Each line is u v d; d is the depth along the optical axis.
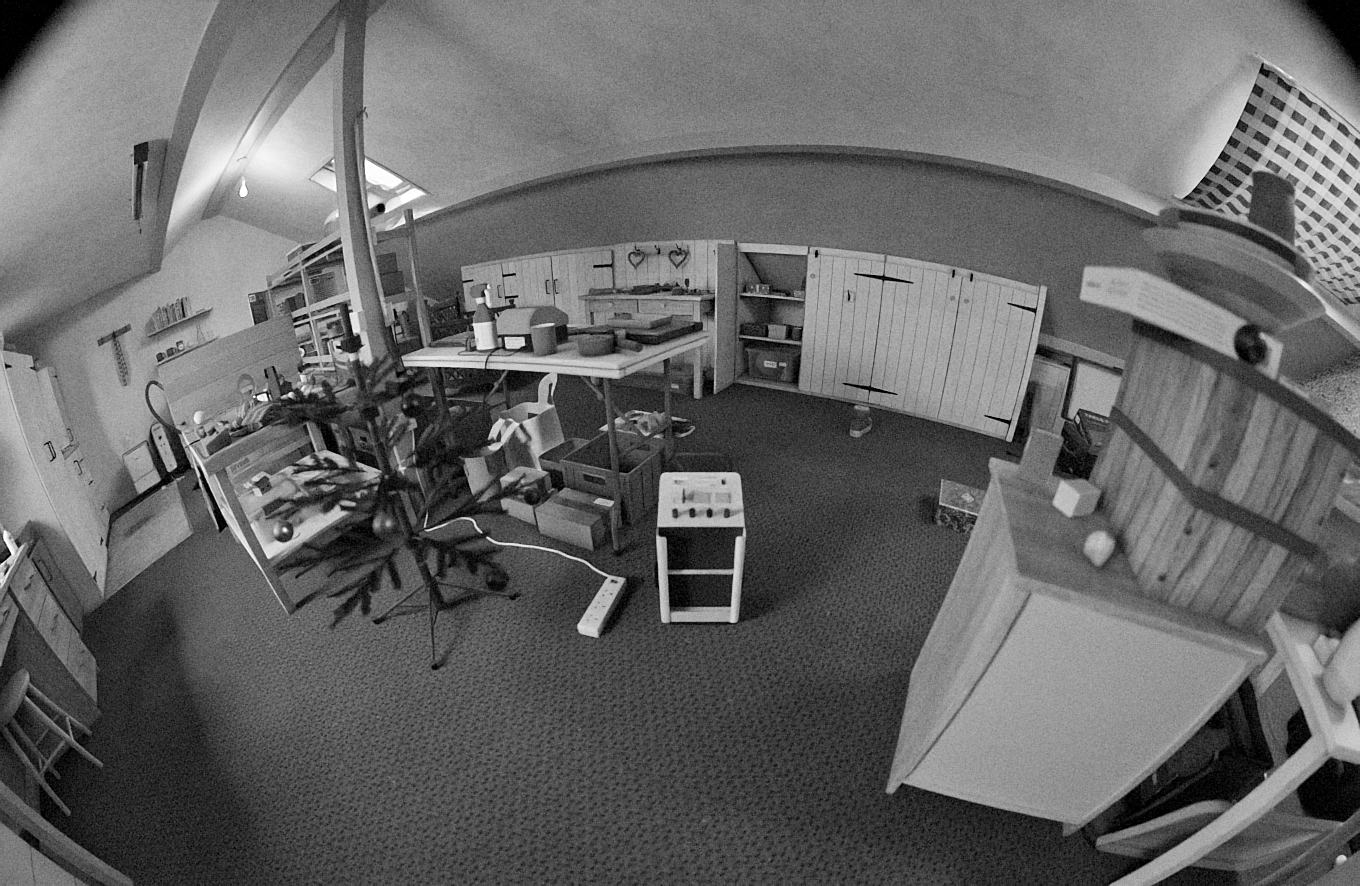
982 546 0.812
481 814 0.876
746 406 3.083
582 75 1.439
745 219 2.605
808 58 1.148
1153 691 0.479
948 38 0.800
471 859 0.780
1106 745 0.570
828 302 2.869
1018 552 0.571
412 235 1.597
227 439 1.006
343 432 2.321
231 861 0.591
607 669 1.262
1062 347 2.550
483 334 1.455
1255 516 0.308
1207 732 0.472
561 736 1.074
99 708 0.761
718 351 3.156
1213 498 0.348
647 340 1.415
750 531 1.826
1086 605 0.487
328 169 2.252
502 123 1.826
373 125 1.686
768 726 1.099
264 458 1.948
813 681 1.213
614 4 0.979
